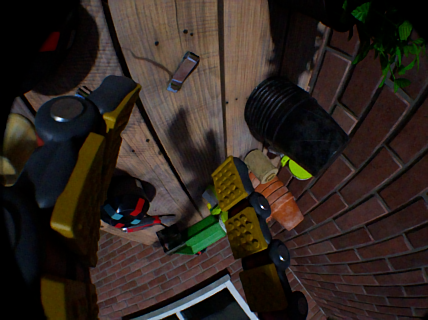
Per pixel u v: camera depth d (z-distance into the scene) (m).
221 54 0.172
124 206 0.200
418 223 0.182
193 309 2.177
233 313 2.290
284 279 0.051
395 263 0.259
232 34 0.146
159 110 0.183
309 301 1.010
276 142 0.256
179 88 0.175
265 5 0.121
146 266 1.153
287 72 0.250
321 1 0.068
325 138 0.193
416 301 0.158
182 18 0.102
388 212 0.266
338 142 0.187
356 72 0.202
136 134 0.186
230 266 1.204
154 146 0.222
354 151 0.305
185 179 0.339
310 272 0.843
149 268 1.146
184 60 0.146
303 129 0.208
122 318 0.833
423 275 0.156
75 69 0.074
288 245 0.962
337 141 0.187
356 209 0.365
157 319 0.931
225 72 0.192
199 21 0.114
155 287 1.060
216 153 0.334
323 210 0.510
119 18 0.066
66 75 0.070
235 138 0.331
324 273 0.684
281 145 0.250
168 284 1.088
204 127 0.257
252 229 0.062
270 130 0.246
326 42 0.213
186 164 0.303
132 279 1.069
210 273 1.167
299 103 0.210
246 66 0.200
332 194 0.441
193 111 0.218
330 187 0.435
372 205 0.307
